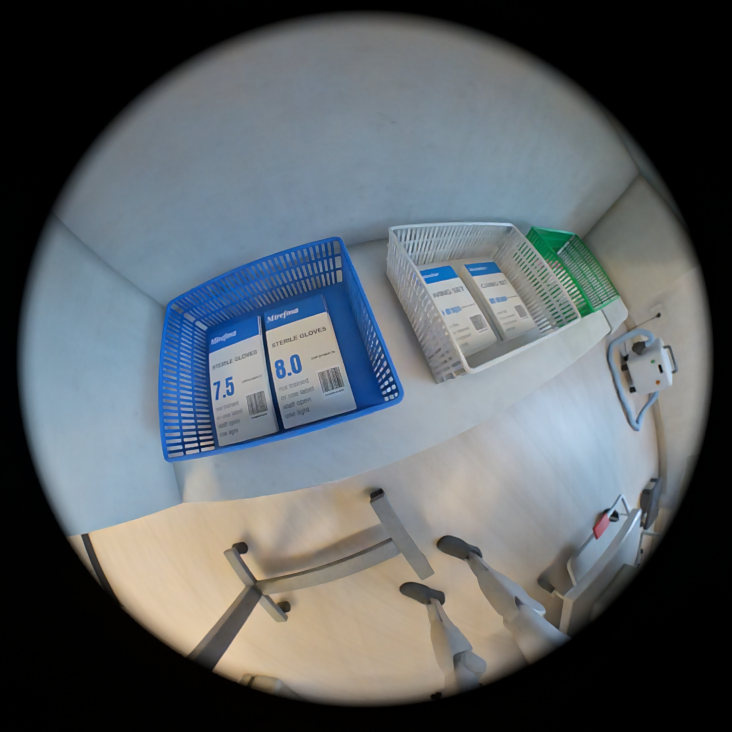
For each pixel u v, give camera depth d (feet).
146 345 0.924
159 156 0.325
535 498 1.660
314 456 0.963
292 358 1.082
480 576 0.977
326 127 0.583
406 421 1.032
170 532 1.348
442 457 1.899
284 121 0.489
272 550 1.487
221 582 1.195
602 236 1.520
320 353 1.094
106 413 0.500
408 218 1.341
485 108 0.477
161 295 1.061
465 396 1.079
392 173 0.940
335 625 1.097
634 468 1.497
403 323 1.223
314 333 1.134
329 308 1.239
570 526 1.410
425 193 1.133
